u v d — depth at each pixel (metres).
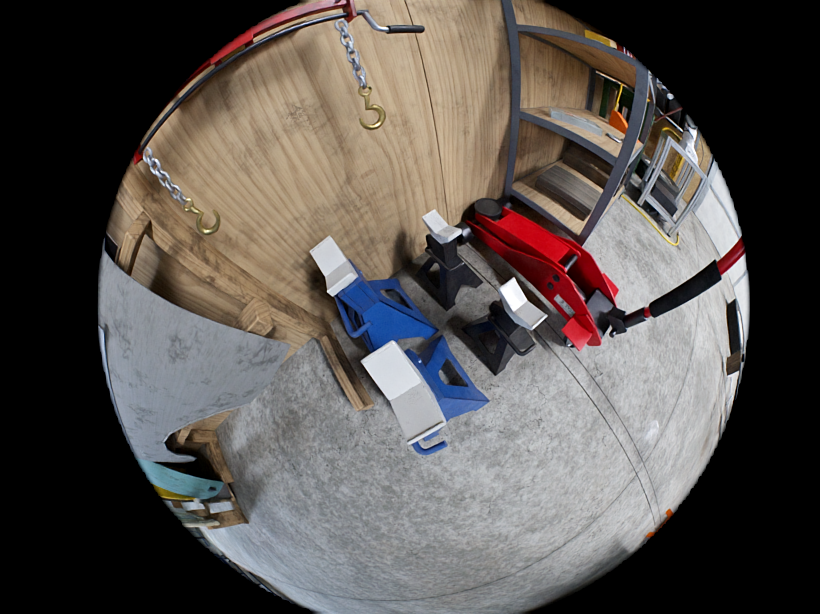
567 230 0.684
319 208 0.443
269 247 0.418
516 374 0.622
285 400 0.715
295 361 0.781
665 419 0.326
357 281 0.447
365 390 0.682
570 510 0.333
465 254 0.839
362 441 0.612
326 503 0.501
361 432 0.627
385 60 0.203
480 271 0.796
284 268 0.496
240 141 0.185
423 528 0.429
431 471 0.537
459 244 0.864
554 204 0.733
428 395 0.283
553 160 0.873
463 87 0.340
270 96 0.151
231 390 0.332
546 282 0.620
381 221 0.609
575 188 0.664
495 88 0.367
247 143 0.200
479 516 0.425
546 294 0.659
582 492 0.359
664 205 0.569
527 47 0.195
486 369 0.649
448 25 0.127
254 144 0.214
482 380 0.637
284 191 0.346
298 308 0.613
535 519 0.363
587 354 0.587
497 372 0.624
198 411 0.254
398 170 0.496
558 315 0.668
